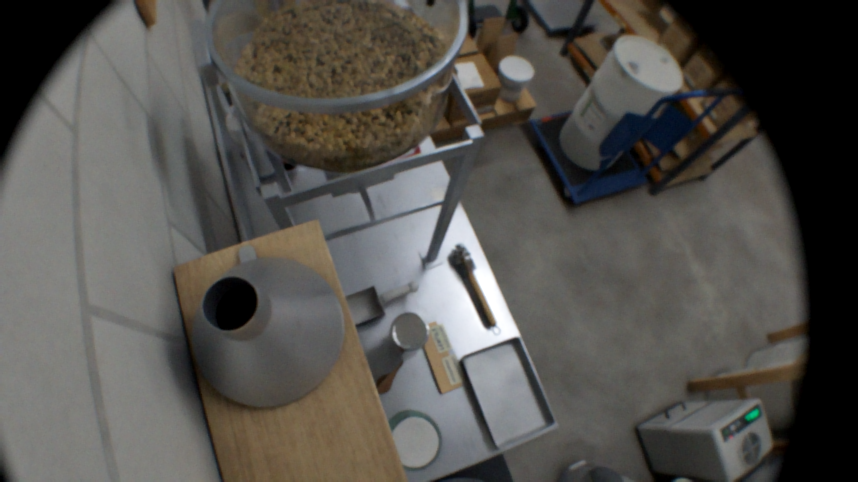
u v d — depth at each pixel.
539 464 1.777
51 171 0.276
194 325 0.438
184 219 0.591
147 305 0.390
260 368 0.391
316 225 0.497
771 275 2.081
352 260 1.046
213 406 0.436
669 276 2.044
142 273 0.400
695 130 1.890
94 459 0.238
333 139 0.510
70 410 0.232
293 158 0.529
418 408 0.953
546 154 2.215
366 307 1.011
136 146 0.474
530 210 2.114
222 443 0.426
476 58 1.958
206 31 0.435
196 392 0.441
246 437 0.429
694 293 2.023
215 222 0.776
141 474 0.285
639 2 1.901
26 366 0.203
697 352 1.938
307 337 0.409
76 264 0.286
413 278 1.039
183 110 0.769
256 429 0.431
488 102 2.007
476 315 1.018
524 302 1.977
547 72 2.391
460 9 0.446
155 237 0.461
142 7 0.578
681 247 2.095
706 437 1.346
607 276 2.030
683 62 1.773
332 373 0.450
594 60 2.204
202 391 0.440
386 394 0.959
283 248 0.488
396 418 0.944
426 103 0.518
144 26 0.614
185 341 0.458
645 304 1.997
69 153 0.309
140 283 0.389
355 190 0.776
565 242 2.072
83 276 0.292
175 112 0.703
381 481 0.422
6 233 0.209
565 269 2.031
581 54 2.300
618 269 2.043
